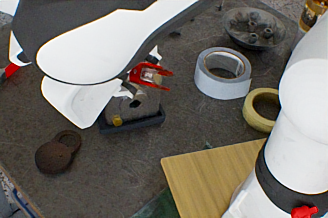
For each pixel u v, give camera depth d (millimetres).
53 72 307
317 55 359
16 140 756
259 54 976
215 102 860
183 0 258
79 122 515
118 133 787
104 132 773
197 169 729
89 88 509
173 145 778
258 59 964
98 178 718
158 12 266
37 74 874
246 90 866
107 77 318
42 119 794
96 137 776
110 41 281
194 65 931
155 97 763
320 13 881
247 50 982
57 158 722
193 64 932
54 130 779
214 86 847
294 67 374
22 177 705
